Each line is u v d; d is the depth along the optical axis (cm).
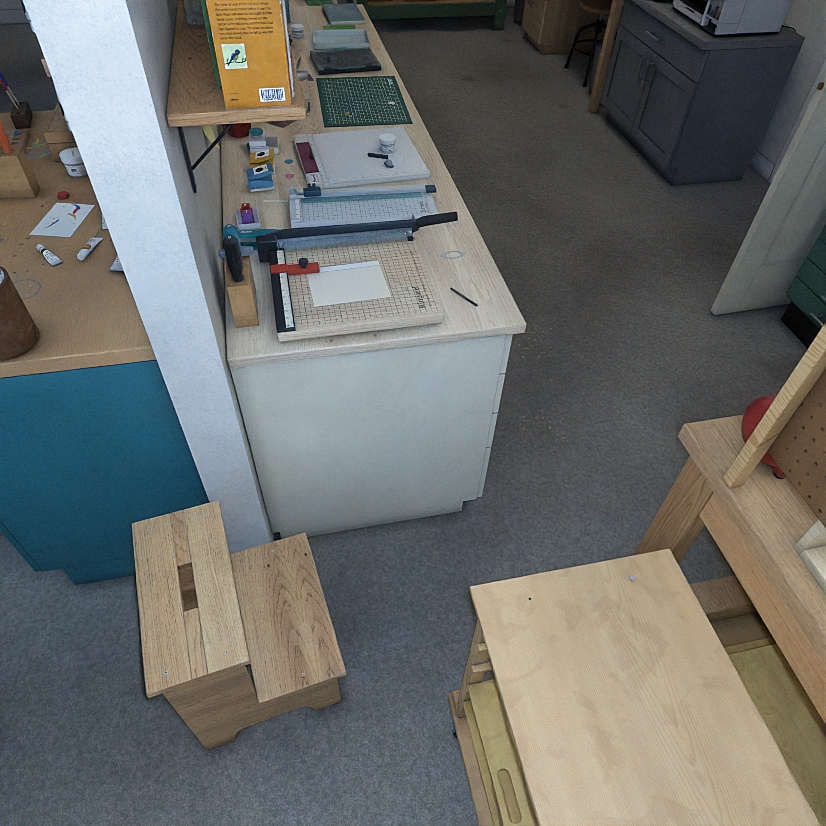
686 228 327.3
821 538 99.7
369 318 140.4
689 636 109.9
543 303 281.1
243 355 136.0
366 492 185.3
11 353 123.2
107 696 164.2
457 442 177.0
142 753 155.6
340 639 176.3
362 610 182.2
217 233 155.2
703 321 276.4
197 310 118.2
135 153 95.3
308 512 186.3
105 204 100.0
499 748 127.8
